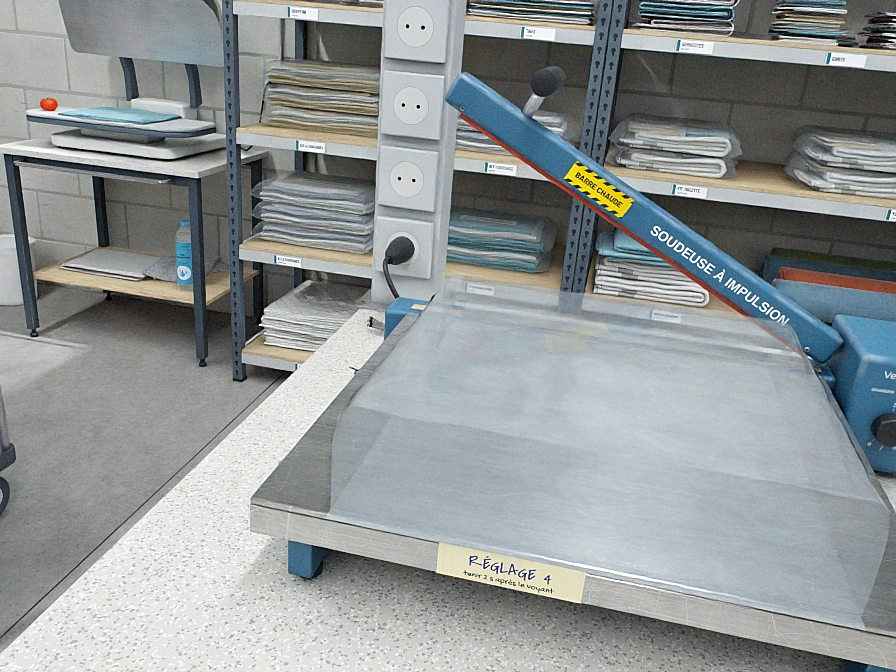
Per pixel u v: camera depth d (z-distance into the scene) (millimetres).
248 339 3308
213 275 3255
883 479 824
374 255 1164
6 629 1717
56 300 3549
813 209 2276
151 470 2337
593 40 2249
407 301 970
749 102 2779
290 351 2907
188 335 3298
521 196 3077
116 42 2996
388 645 551
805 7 2142
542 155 839
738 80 2760
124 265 3207
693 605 506
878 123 2710
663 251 847
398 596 599
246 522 670
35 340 3131
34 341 3121
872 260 2774
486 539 532
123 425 2568
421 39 1028
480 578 536
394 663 536
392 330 947
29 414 2586
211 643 540
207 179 3352
